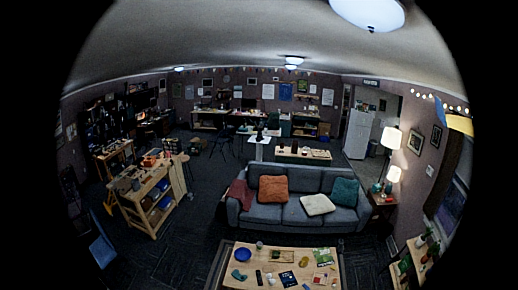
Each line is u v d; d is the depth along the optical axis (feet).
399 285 3.071
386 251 5.855
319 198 7.812
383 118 15.655
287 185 8.203
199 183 11.344
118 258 4.297
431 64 2.061
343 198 7.584
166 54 6.129
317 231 7.186
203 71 19.765
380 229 7.425
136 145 14.749
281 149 9.775
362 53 4.390
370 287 4.177
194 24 2.783
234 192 7.626
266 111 20.927
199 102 21.362
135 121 14.154
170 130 21.395
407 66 3.597
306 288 3.757
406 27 1.268
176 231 7.234
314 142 19.562
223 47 6.321
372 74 9.675
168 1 1.364
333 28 2.752
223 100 20.967
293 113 19.466
